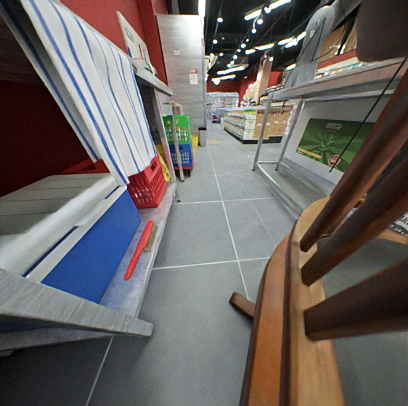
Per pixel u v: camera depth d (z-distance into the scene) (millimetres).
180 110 2155
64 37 149
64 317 195
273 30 4209
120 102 258
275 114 2907
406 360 130
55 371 423
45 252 264
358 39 86
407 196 59
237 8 3575
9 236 256
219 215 1046
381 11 62
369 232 75
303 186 1432
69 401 379
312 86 749
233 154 2488
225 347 463
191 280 647
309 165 1796
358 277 197
